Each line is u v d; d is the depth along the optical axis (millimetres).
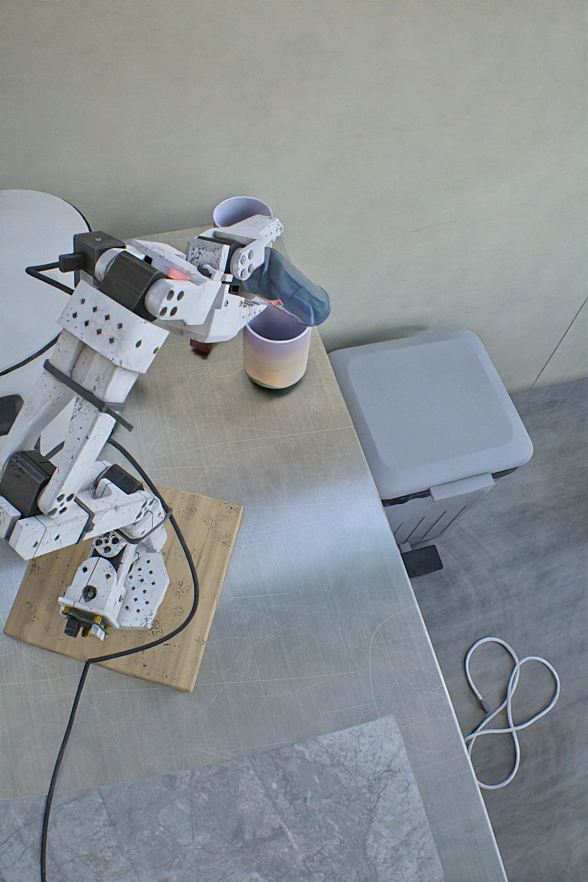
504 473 1135
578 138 929
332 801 499
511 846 1136
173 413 683
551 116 877
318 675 557
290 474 656
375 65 743
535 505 1544
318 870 467
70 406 564
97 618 482
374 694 551
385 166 906
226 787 500
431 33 711
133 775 502
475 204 1025
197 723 529
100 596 492
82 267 416
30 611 552
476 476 1075
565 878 1090
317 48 702
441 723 540
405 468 1052
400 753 522
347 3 651
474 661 1344
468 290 1240
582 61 782
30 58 606
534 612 1406
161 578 562
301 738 528
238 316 436
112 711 528
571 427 1667
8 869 441
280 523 628
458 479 1068
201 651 548
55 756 503
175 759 512
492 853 479
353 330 1259
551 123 890
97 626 480
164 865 461
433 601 1410
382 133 849
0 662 540
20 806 473
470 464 1068
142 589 556
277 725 533
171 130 758
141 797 490
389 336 1311
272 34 671
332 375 720
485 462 1073
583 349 1599
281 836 481
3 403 492
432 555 1416
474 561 1463
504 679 1326
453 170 944
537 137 913
